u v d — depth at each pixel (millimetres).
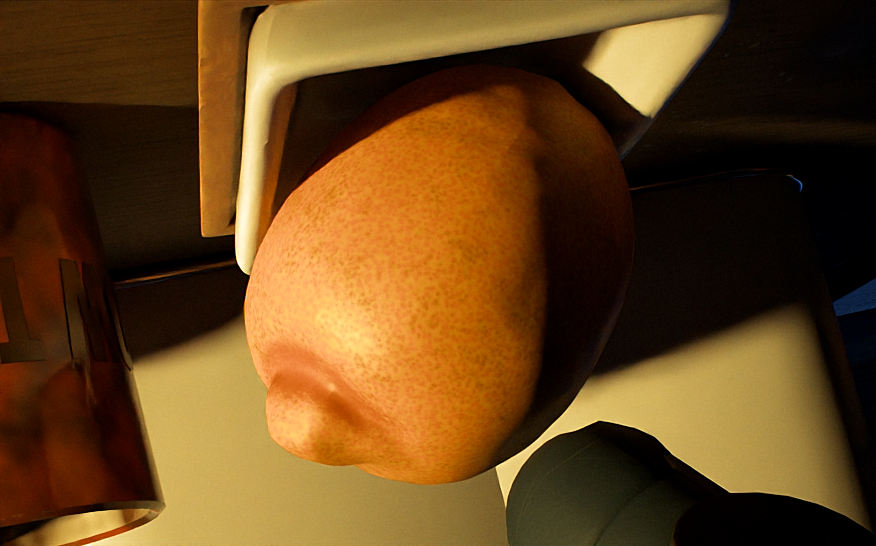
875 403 13128
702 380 489
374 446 257
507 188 246
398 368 244
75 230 312
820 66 419
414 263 241
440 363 244
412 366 243
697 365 490
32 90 303
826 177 563
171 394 452
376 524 457
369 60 214
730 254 500
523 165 249
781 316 501
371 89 292
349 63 213
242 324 461
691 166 498
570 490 119
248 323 268
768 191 513
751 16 364
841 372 513
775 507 113
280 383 260
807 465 491
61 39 283
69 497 287
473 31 216
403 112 257
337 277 245
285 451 456
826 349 509
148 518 335
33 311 294
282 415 257
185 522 445
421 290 240
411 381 245
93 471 293
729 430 487
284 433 256
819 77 430
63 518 352
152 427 449
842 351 520
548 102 262
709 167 503
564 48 278
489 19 217
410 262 241
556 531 119
